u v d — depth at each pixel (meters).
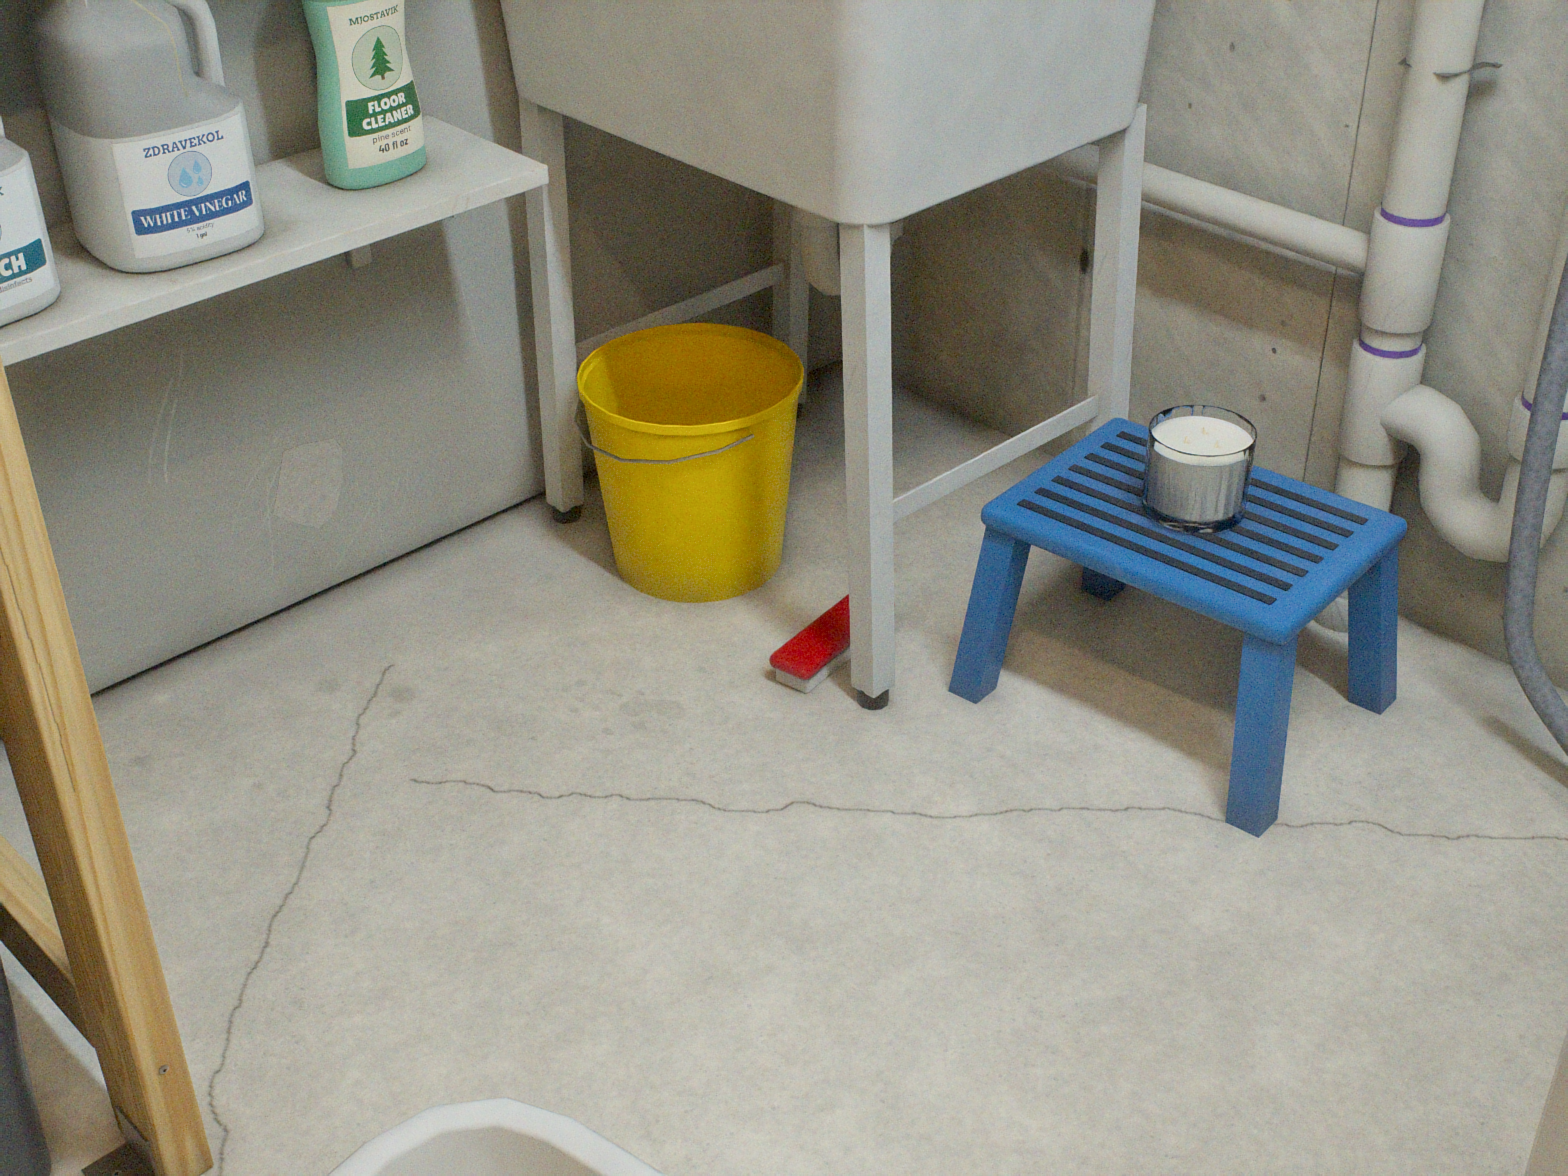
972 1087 1.588
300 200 1.832
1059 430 2.082
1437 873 1.794
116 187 1.646
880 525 1.901
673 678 2.068
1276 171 2.038
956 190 1.776
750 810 1.884
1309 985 1.678
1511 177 1.845
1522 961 1.698
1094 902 1.769
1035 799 1.892
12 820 1.889
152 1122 1.467
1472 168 1.871
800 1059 1.616
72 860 1.330
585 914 1.766
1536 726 1.975
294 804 1.903
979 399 2.511
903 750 1.959
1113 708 2.012
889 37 1.622
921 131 1.704
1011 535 1.909
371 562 2.231
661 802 1.897
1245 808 1.838
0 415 1.153
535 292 2.172
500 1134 1.210
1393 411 1.960
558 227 2.120
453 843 1.851
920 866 1.813
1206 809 1.875
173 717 2.024
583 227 2.250
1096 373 2.099
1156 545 1.853
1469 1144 1.531
